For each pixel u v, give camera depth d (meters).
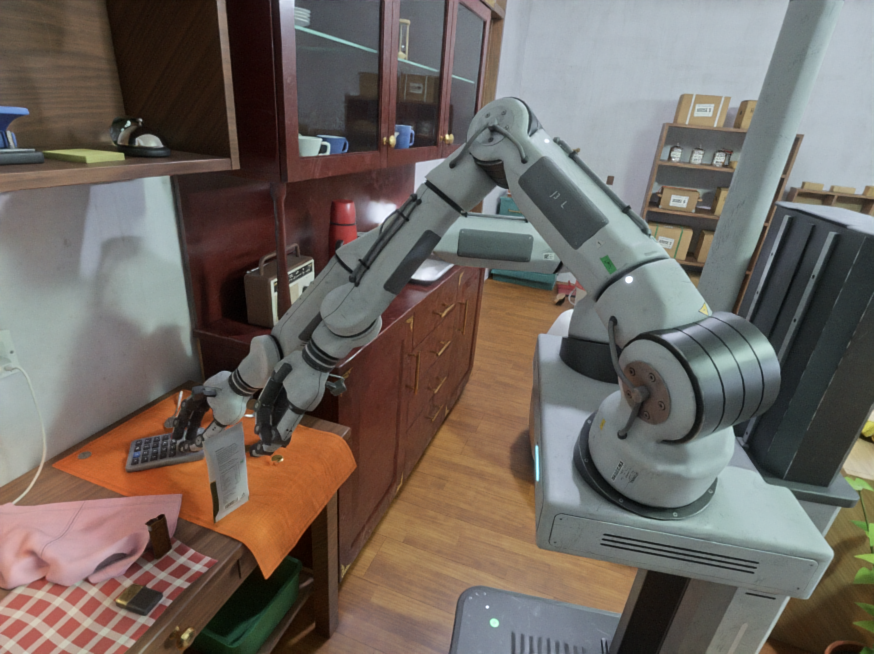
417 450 2.024
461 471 2.151
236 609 1.275
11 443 0.939
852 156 3.759
